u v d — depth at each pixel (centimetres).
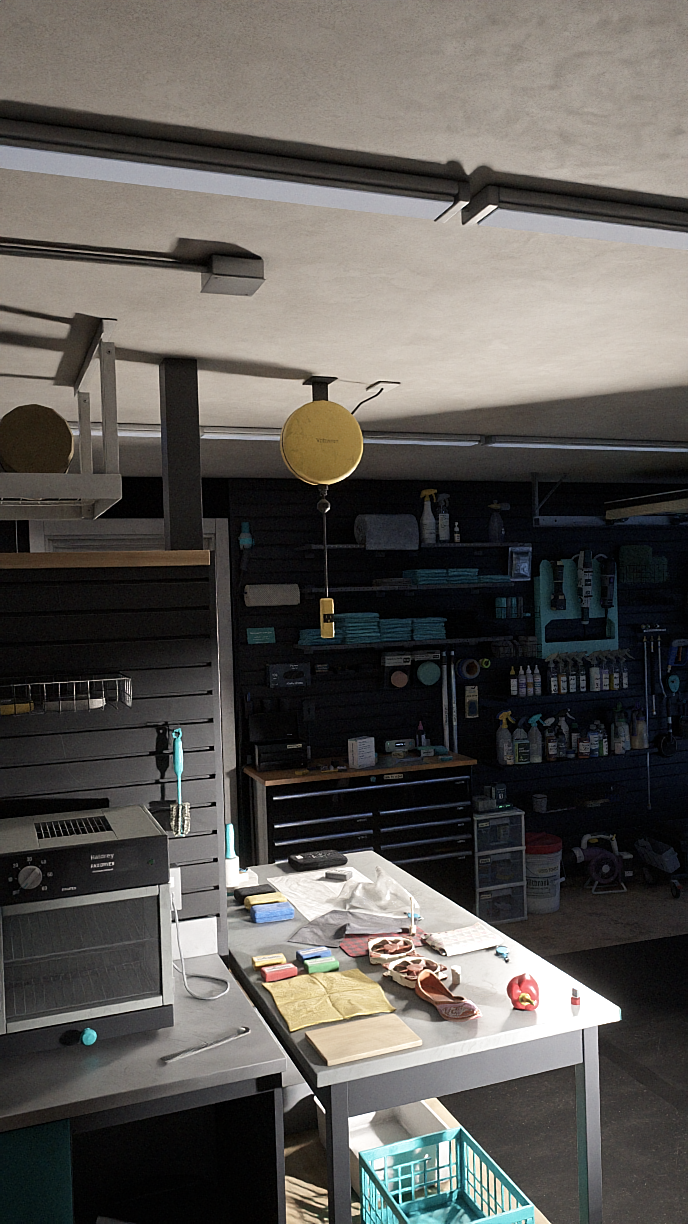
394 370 275.8
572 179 150.0
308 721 514.5
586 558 570.9
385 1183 246.1
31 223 160.7
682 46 113.8
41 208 154.7
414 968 240.1
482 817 518.8
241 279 179.8
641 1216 277.8
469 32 109.5
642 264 190.9
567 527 586.0
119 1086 187.3
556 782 584.5
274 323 224.3
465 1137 250.6
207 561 254.3
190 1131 252.9
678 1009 411.8
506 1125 327.0
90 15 104.1
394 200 147.7
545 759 562.6
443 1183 261.4
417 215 153.9
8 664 238.0
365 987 234.0
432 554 553.9
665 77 120.6
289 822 474.5
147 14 104.3
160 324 222.2
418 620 519.3
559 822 585.4
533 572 577.8
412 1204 248.4
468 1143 249.1
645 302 216.8
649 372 288.8
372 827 492.8
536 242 176.9
